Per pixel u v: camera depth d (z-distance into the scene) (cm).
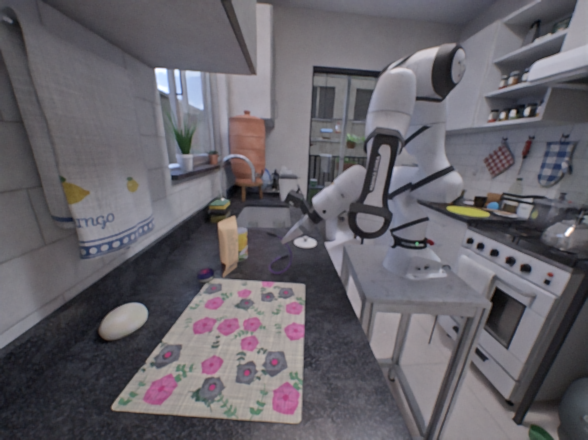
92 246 37.0
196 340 42.7
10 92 31.9
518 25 146.0
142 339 42.7
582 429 90.0
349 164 402.5
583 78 102.2
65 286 40.5
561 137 134.2
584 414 89.8
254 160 144.3
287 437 29.1
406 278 76.6
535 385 99.4
